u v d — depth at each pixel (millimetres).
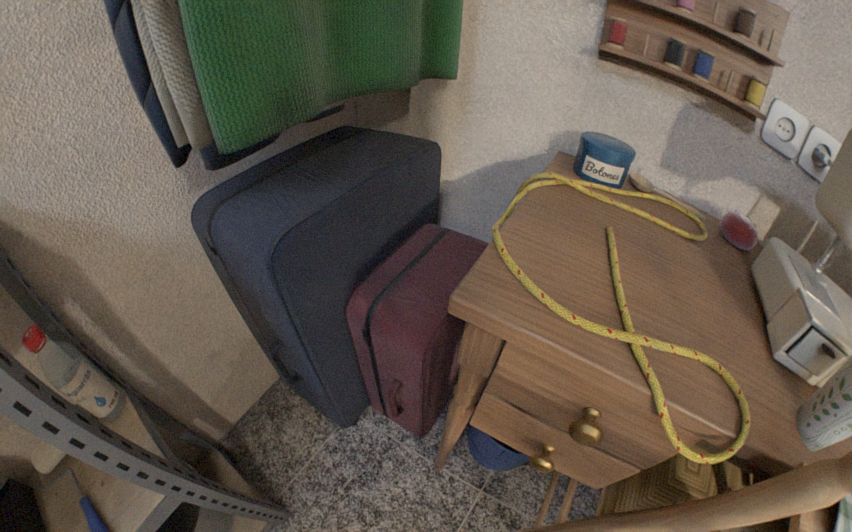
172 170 427
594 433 237
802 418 139
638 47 307
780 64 149
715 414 172
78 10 155
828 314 140
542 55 417
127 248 412
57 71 184
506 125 549
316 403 808
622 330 233
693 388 190
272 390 920
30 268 265
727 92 246
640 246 313
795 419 148
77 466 326
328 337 572
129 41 173
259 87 198
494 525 711
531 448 379
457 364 778
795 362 169
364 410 914
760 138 260
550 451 345
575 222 340
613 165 378
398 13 270
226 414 790
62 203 283
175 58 177
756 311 242
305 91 237
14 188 204
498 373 313
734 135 293
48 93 190
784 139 226
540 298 251
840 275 230
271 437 882
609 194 398
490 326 255
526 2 361
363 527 718
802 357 159
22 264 251
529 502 745
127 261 420
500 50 450
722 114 289
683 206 378
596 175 401
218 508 440
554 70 425
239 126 204
